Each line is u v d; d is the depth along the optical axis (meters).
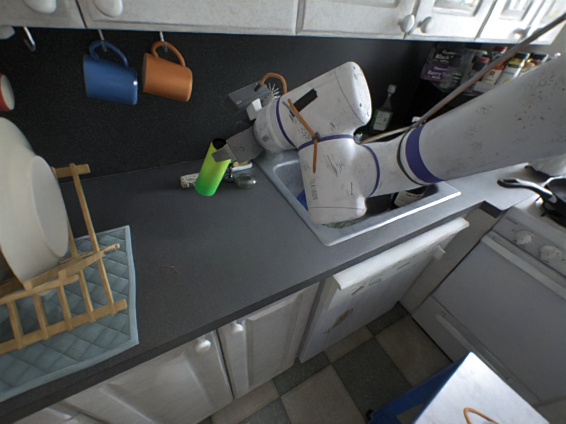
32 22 0.347
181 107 0.793
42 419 0.445
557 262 0.797
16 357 0.409
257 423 1.069
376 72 1.081
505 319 0.971
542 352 0.891
